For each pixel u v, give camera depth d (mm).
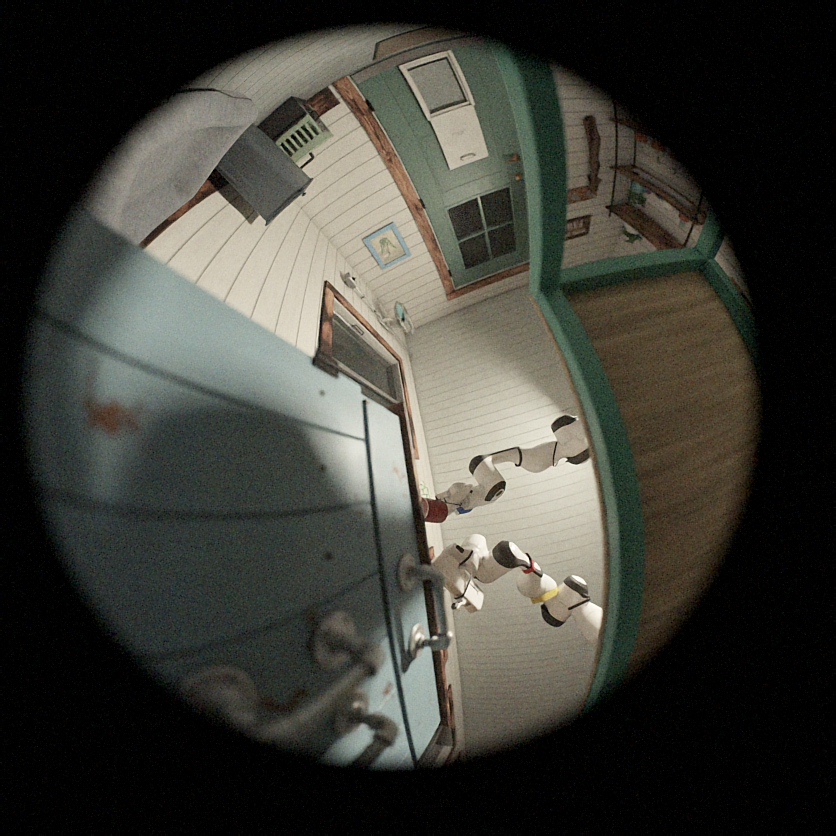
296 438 212
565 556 1168
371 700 120
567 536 1222
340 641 133
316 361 274
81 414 53
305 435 224
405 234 1534
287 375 226
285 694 72
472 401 2007
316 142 652
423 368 2401
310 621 135
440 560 507
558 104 57
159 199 272
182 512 96
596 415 196
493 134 787
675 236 639
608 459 174
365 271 1828
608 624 107
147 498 79
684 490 121
